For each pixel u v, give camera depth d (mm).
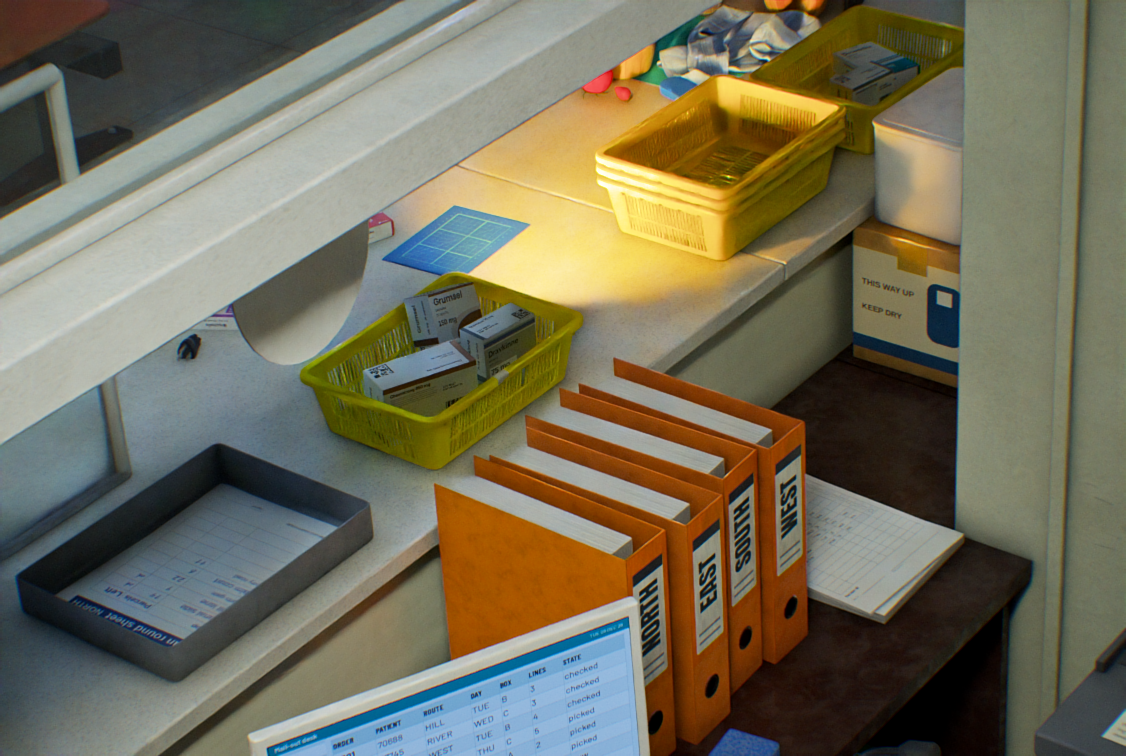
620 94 4154
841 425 3804
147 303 1960
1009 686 3633
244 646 3024
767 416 3260
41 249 1970
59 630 3071
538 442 3253
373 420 3320
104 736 2900
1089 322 3271
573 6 2329
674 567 3098
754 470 3190
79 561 3162
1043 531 3469
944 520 3588
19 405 1884
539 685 2811
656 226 3757
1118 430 3319
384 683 3283
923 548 3505
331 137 2137
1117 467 3346
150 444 3401
